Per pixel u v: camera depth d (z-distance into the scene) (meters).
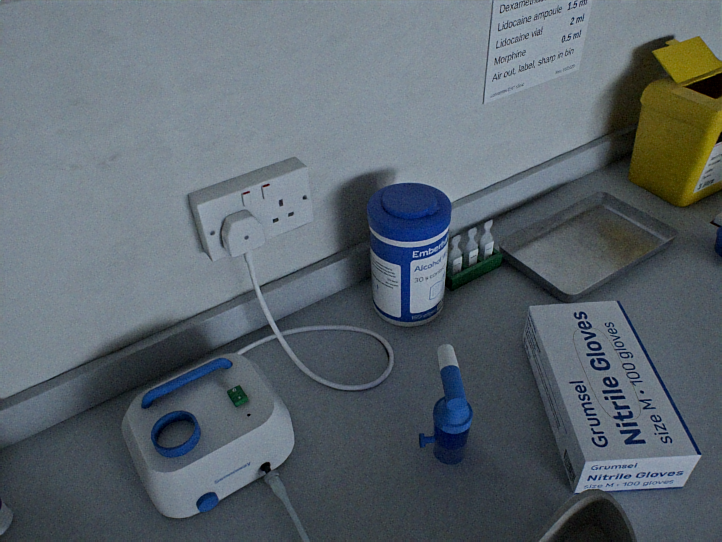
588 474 0.620
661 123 1.000
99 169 0.624
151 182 0.665
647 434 0.624
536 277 0.899
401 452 0.696
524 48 0.879
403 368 0.793
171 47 0.599
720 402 0.730
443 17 0.769
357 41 0.716
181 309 0.786
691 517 0.623
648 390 0.667
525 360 0.794
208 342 0.818
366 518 0.637
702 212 1.029
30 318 0.672
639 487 0.642
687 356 0.788
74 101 0.575
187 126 0.653
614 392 0.666
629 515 0.628
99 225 0.658
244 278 0.819
